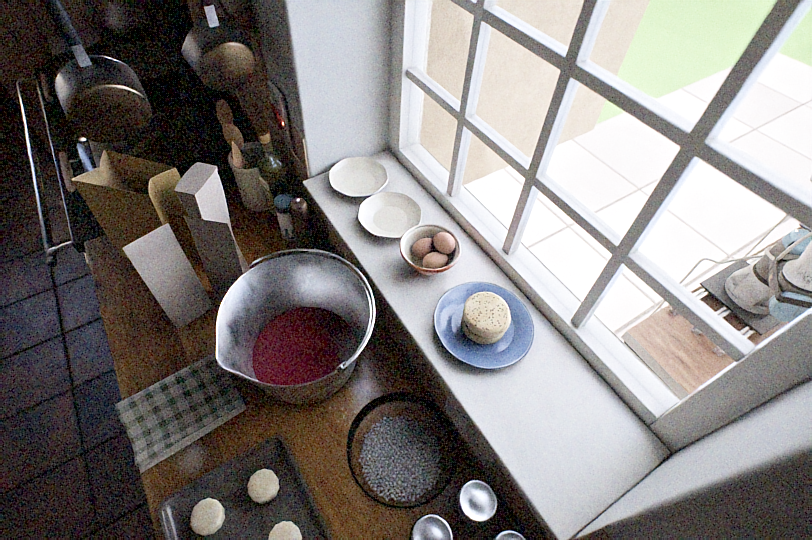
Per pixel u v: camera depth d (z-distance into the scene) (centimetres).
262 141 110.2
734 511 39.2
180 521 83.8
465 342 87.8
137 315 111.2
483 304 86.0
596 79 62.1
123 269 119.9
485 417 79.5
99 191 103.0
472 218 104.7
